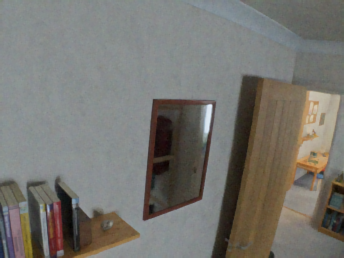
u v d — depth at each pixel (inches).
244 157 69.22
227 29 52.73
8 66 27.53
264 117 58.11
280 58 72.05
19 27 27.27
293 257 115.43
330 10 42.60
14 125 29.52
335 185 140.55
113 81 37.73
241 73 59.59
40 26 28.91
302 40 73.88
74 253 31.28
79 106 35.00
